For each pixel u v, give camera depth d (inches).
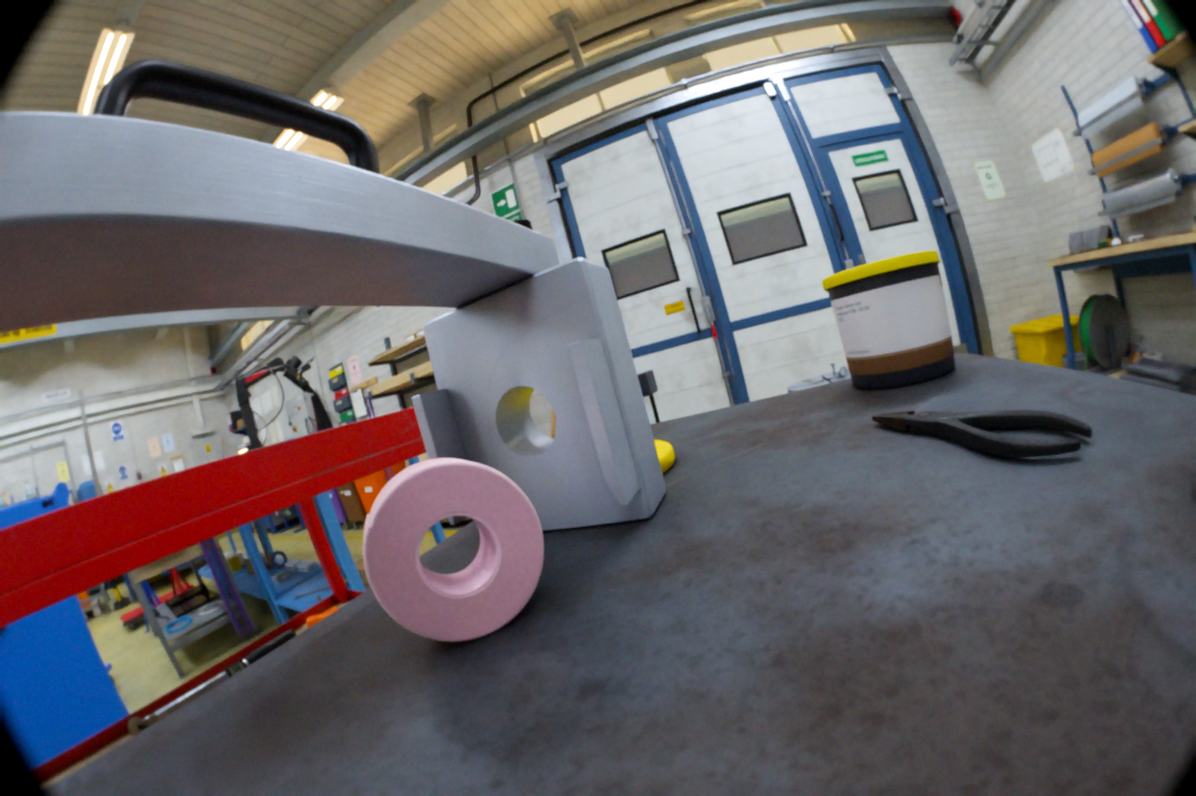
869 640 3.39
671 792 2.45
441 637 5.25
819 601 4.39
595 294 8.56
